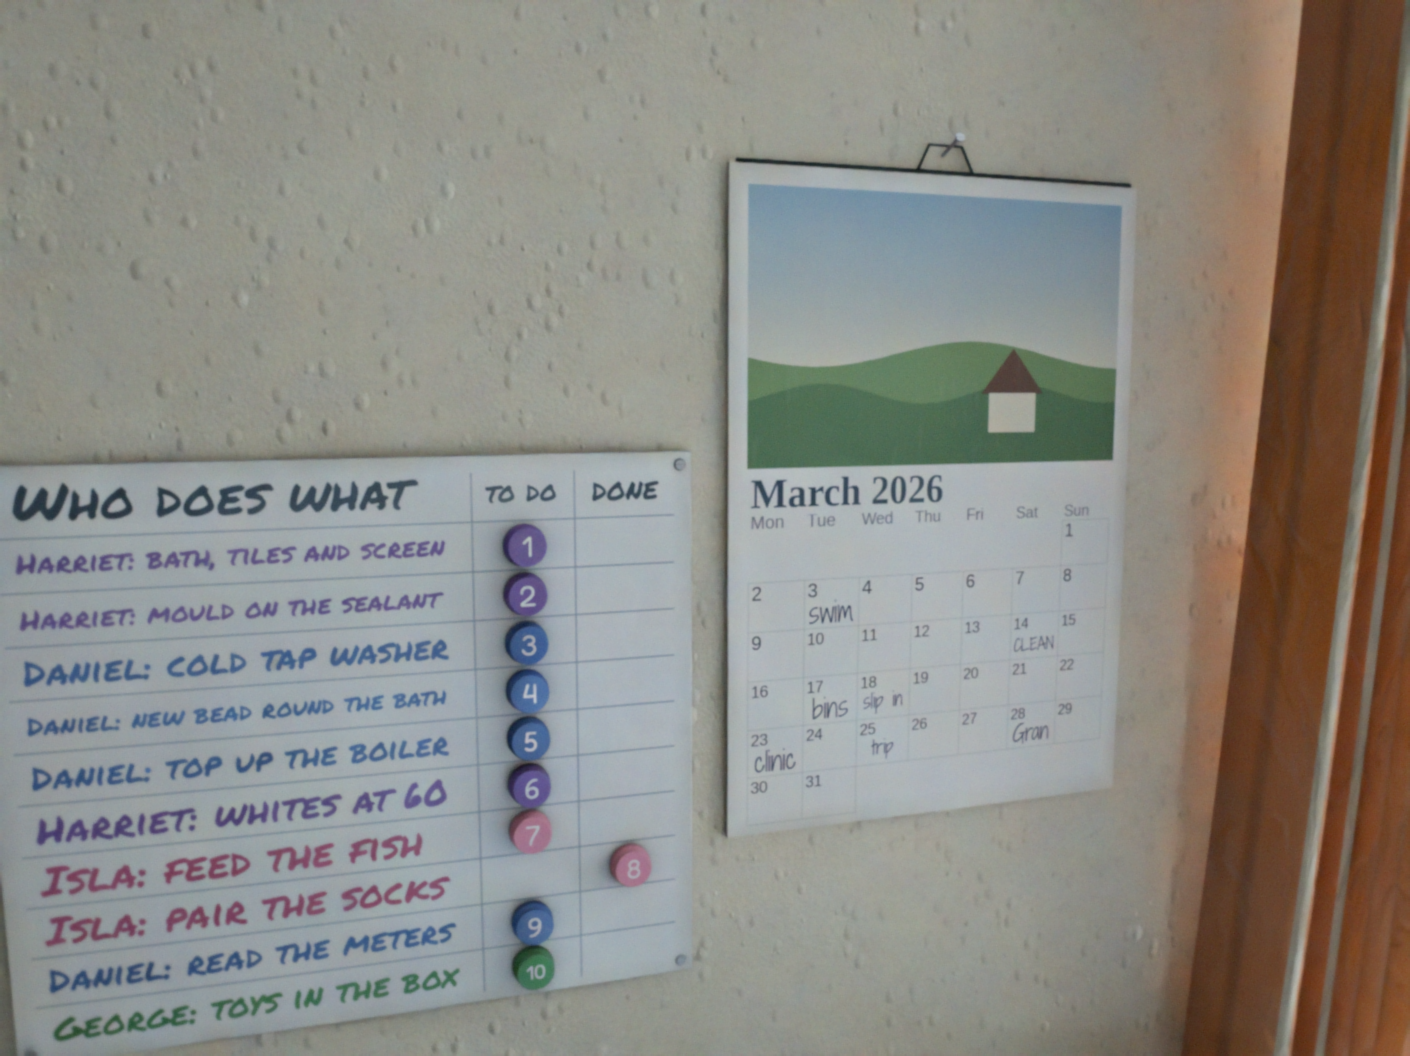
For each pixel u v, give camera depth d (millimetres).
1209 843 891
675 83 735
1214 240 874
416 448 712
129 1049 691
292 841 708
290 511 686
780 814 809
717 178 751
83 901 674
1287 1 871
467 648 727
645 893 783
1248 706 857
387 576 708
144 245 653
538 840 744
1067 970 908
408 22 683
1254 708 852
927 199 791
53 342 644
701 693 787
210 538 674
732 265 754
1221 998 888
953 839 861
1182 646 906
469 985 752
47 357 644
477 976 753
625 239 737
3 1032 675
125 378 658
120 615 664
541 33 707
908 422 806
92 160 640
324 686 703
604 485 743
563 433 739
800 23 756
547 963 755
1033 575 850
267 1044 724
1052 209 822
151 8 640
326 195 680
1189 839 930
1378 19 743
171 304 661
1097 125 832
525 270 720
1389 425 791
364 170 685
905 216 788
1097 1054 927
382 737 717
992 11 797
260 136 665
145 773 677
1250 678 854
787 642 796
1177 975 943
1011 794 866
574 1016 785
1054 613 860
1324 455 795
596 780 763
